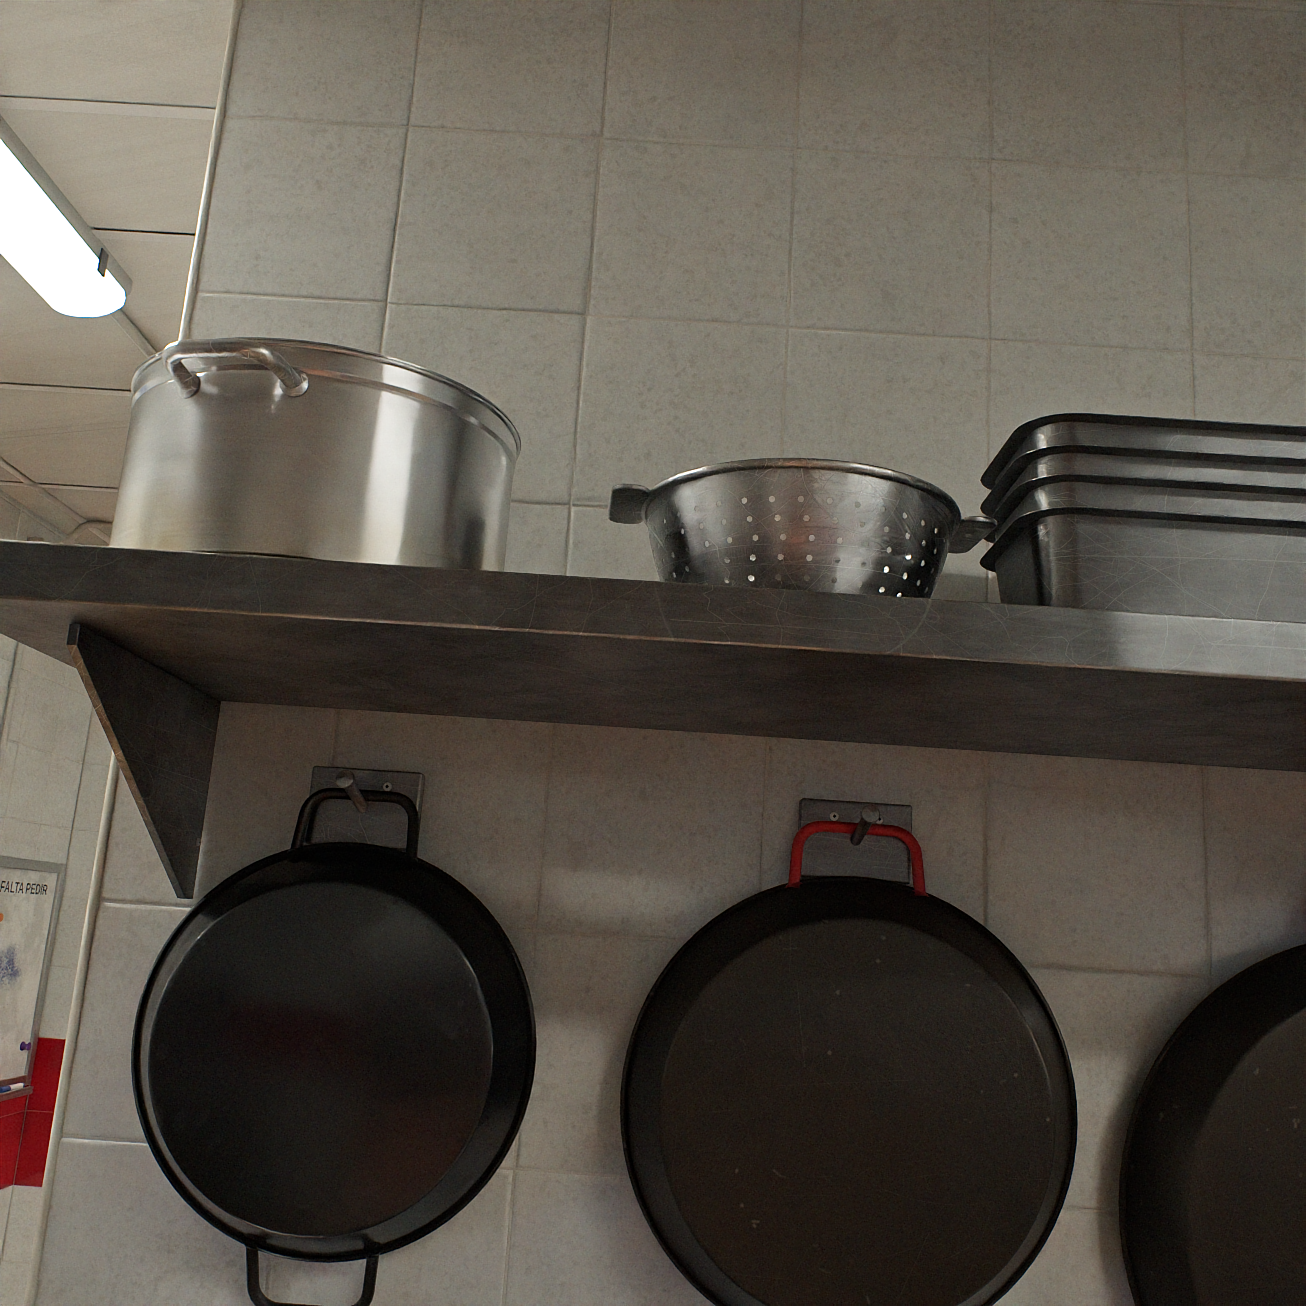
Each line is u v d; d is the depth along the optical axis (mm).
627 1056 1073
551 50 1324
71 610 839
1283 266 1267
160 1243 1070
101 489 3195
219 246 1274
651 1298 1059
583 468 1221
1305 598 920
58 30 1516
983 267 1268
